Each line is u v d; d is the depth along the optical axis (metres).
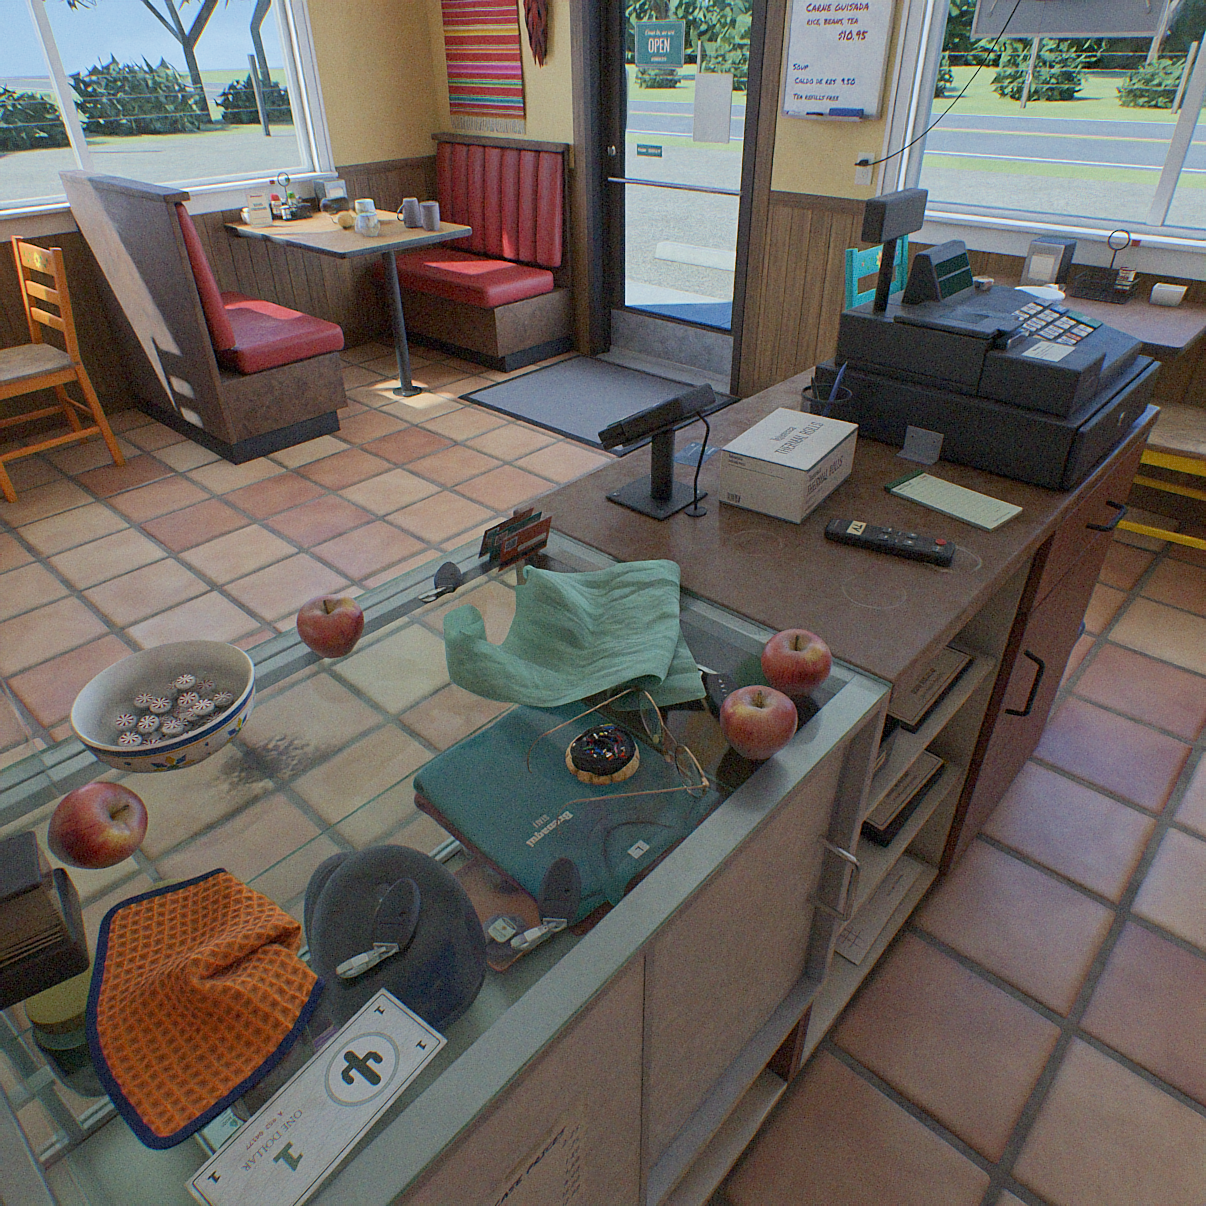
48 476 3.513
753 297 3.905
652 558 1.120
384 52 4.448
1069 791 1.993
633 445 3.691
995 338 1.350
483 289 4.218
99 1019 0.598
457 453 3.659
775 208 3.657
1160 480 3.083
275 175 4.309
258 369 3.486
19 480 3.483
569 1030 0.606
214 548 2.997
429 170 4.885
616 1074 0.730
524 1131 0.631
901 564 1.100
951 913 1.722
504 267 4.572
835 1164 1.343
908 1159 1.348
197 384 3.487
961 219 3.136
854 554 1.122
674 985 0.810
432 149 4.855
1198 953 1.646
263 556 2.948
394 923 0.649
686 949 0.799
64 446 3.774
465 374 4.516
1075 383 1.206
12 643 2.536
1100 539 1.581
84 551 2.993
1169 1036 1.506
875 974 1.615
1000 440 1.283
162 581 2.819
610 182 4.310
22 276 3.404
